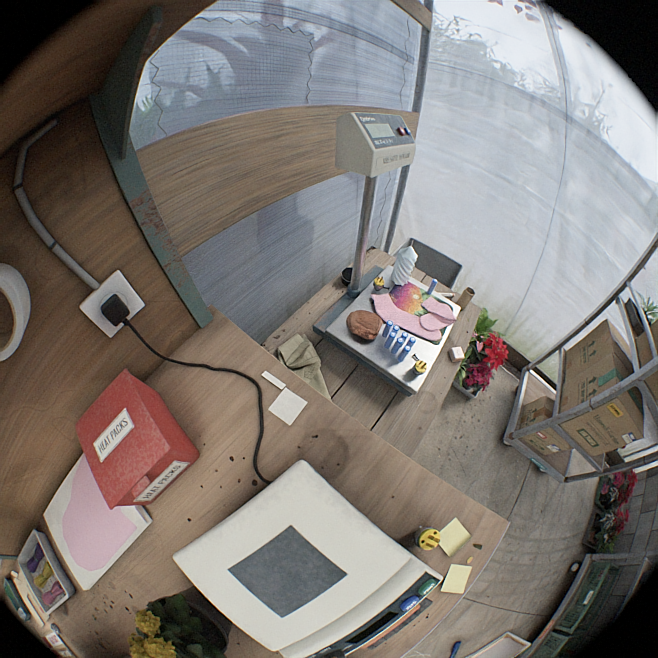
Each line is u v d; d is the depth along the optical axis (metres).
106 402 0.272
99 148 0.125
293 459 0.343
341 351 0.762
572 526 0.626
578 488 0.786
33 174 0.069
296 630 0.107
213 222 0.415
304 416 0.380
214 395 0.396
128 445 0.242
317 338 0.788
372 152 0.315
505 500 0.907
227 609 0.117
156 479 0.256
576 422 0.555
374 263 0.990
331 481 0.324
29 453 0.169
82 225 0.169
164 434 0.268
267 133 0.355
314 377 0.701
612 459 0.763
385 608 0.123
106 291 0.244
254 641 0.149
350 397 0.682
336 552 0.162
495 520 0.258
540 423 0.737
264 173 0.427
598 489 0.684
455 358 0.720
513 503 0.884
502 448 1.089
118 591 0.150
